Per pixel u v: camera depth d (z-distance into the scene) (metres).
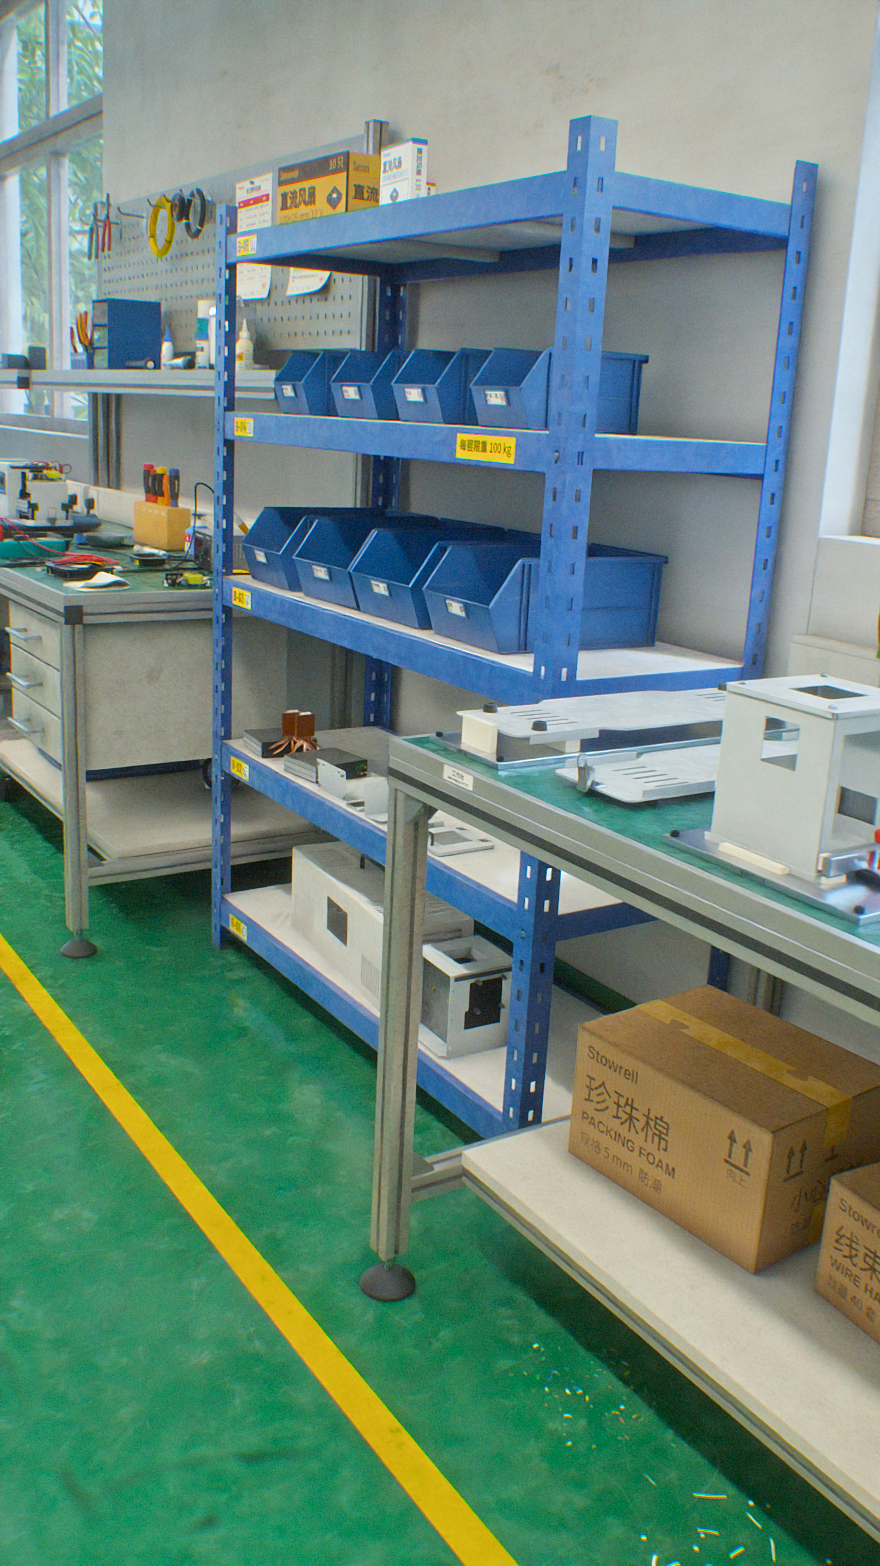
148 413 4.228
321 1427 1.620
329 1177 2.157
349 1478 1.543
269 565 2.691
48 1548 1.421
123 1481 1.519
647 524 2.343
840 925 1.129
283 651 3.102
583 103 2.361
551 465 1.837
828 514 2.027
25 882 3.377
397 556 2.440
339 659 3.132
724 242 2.062
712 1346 1.501
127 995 2.773
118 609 2.808
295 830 3.234
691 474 2.239
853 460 2.027
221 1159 2.191
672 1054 1.761
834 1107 1.651
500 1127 2.127
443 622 2.194
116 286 4.193
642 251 2.217
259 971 2.926
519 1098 2.068
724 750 1.289
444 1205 2.097
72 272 13.040
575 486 1.827
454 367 2.213
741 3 2.032
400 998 1.753
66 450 4.942
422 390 2.234
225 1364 1.719
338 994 2.555
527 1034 2.039
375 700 3.132
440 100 2.725
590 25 2.323
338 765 2.658
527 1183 1.808
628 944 2.509
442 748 1.651
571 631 1.887
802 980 1.145
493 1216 2.074
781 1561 1.454
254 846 3.134
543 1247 1.743
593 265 2.338
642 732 1.756
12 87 5.753
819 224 1.958
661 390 2.277
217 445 2.748
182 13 3.720
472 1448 1.599
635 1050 1.768
